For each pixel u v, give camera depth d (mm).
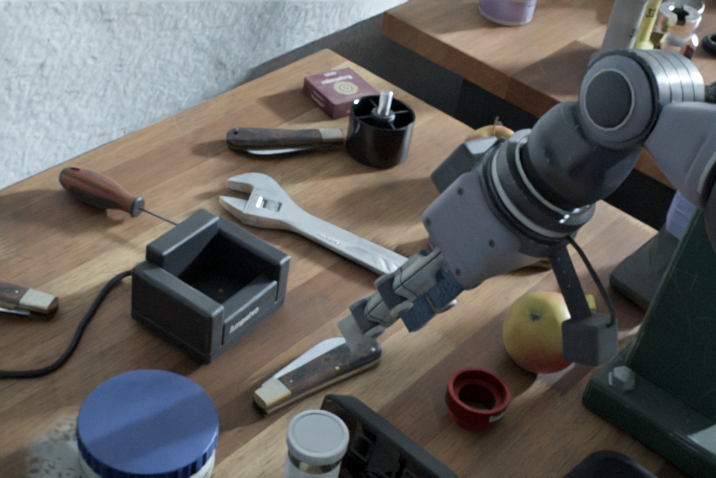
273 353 788
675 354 753
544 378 807
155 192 917
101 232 866
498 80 1178
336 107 1038
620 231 969
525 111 1197
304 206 932
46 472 678
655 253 885
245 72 1222
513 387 795
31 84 967
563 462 745
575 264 922
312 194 947
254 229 897
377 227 923
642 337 766
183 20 1079
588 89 545
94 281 820
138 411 673
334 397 670
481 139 638
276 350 790
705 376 744
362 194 957
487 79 1187
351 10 1333
